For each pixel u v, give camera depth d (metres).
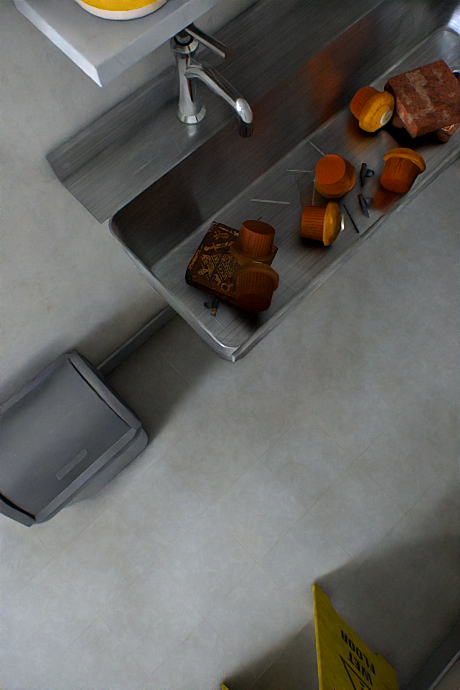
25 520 1.009
